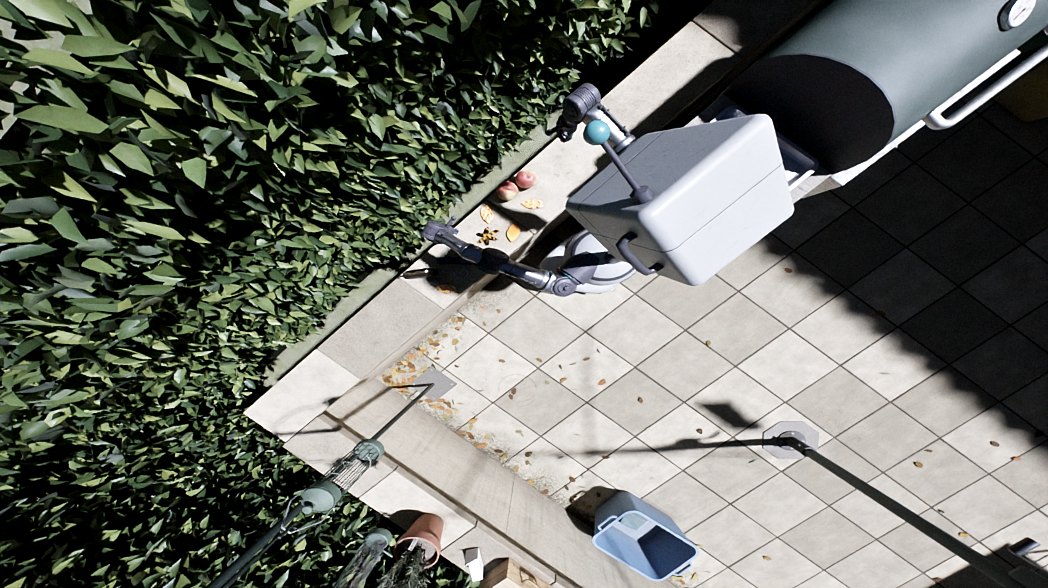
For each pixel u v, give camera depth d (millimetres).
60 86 384
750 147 290
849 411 1745
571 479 1884
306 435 1345
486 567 1374
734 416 1786
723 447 1812
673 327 1743
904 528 1810
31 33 368
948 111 1536
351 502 1627
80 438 947
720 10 1060
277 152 580
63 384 787
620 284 1732
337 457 1350
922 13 570
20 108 411
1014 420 1699
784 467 1806
